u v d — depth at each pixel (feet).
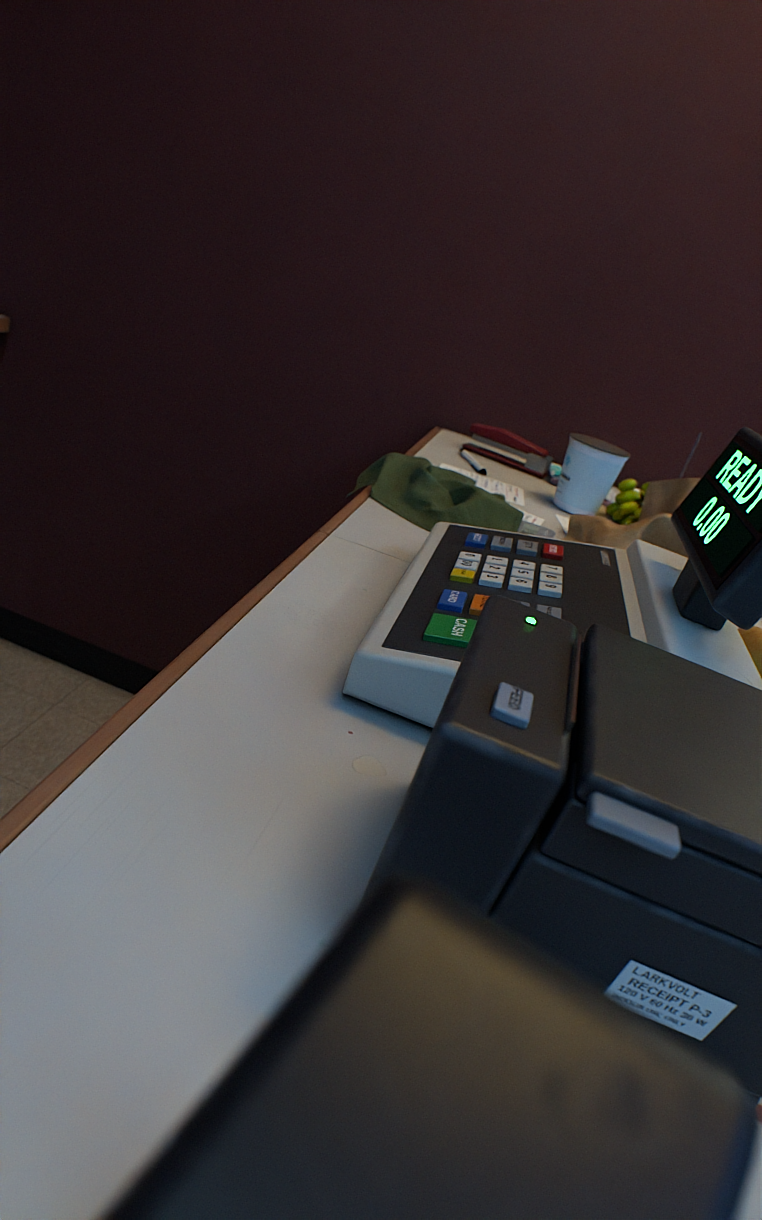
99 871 1.079
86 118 4.417
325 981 0.301
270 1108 0.259
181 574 5.872
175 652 6.266
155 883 1.084
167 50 4.048
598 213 3.718
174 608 6.054
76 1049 0.842
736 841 0.733
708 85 3.214
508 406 4.404
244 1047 0.292
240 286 4.634
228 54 3.953
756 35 3.016
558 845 0.822
